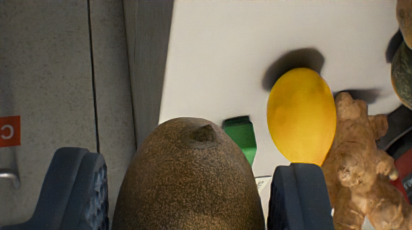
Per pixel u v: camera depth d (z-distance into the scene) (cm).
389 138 55.6
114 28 88.2
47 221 9.9
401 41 45.2
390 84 50.8
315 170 11.7
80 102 81.7
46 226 9.8
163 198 10.8
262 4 37.7
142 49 63.4
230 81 44.7
